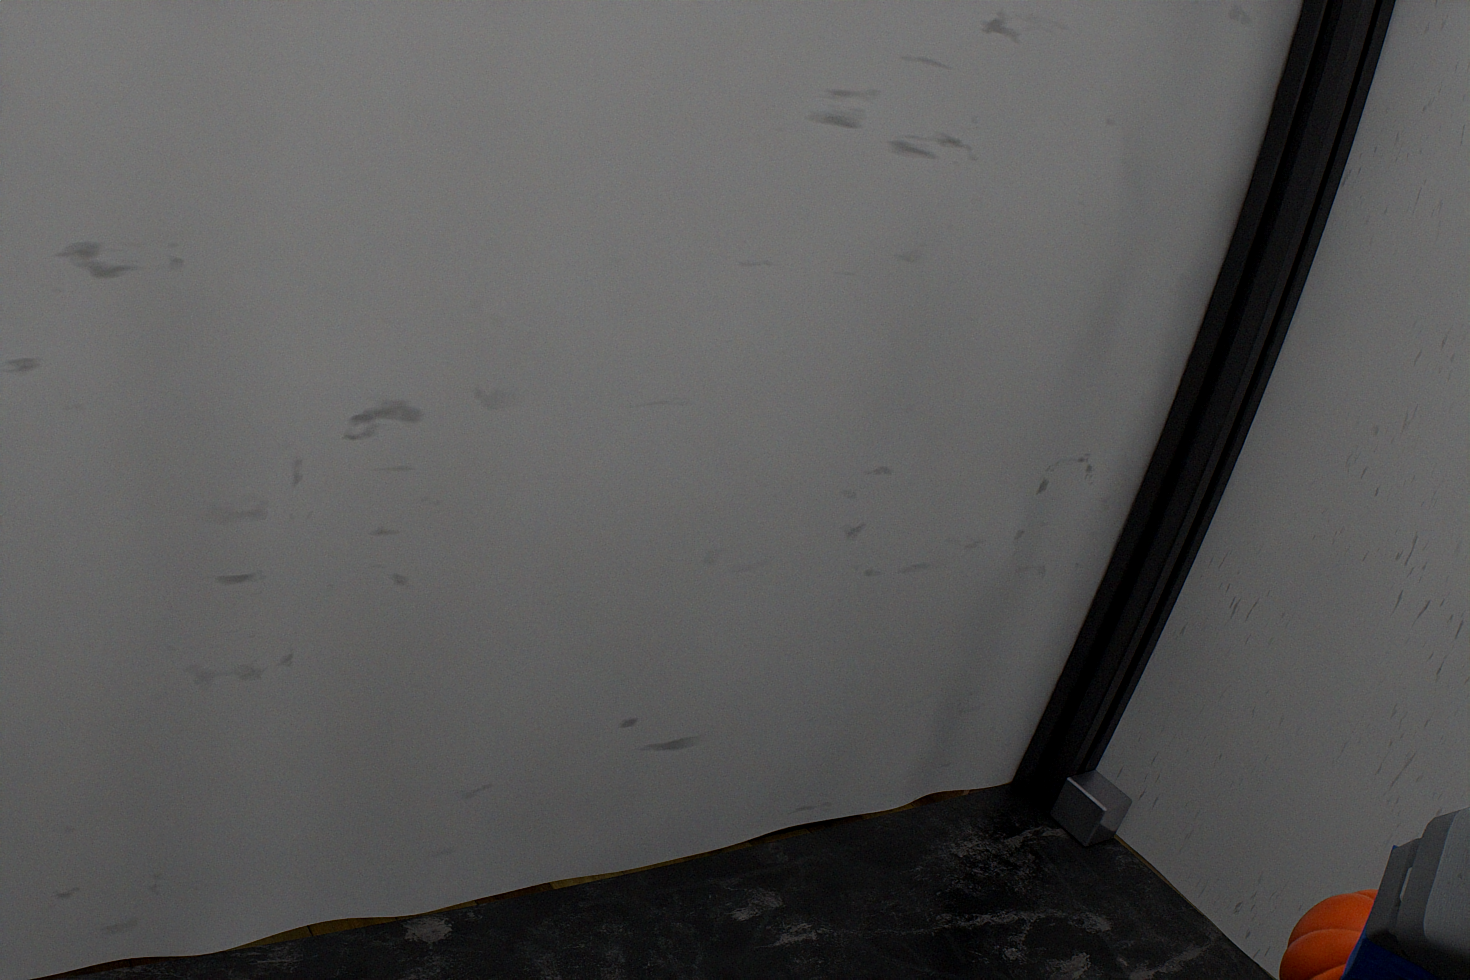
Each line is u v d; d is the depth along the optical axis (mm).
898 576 711
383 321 502
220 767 582
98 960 626
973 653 778
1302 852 689
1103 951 721
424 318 508
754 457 610
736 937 704
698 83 492
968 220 588
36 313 442
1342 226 629
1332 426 656
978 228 594
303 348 490
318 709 595
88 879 594
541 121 474
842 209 550
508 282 508
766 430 603
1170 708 787
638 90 483
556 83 467
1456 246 563
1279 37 598
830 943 707
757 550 645
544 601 609
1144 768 810
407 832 656
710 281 548
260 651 558
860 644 730
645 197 512
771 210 538
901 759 805
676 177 512
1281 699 703
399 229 483
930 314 610
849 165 539
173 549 517
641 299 538
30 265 432
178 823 593
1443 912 238
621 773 699
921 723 792
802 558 663
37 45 392
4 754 535
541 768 672
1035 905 755
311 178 453
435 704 615
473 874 695
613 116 485
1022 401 670
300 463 518
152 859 602
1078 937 731
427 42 445
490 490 559
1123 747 825
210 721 566
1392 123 586
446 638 596
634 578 625
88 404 470
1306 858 686
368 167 463
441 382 526
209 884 619
